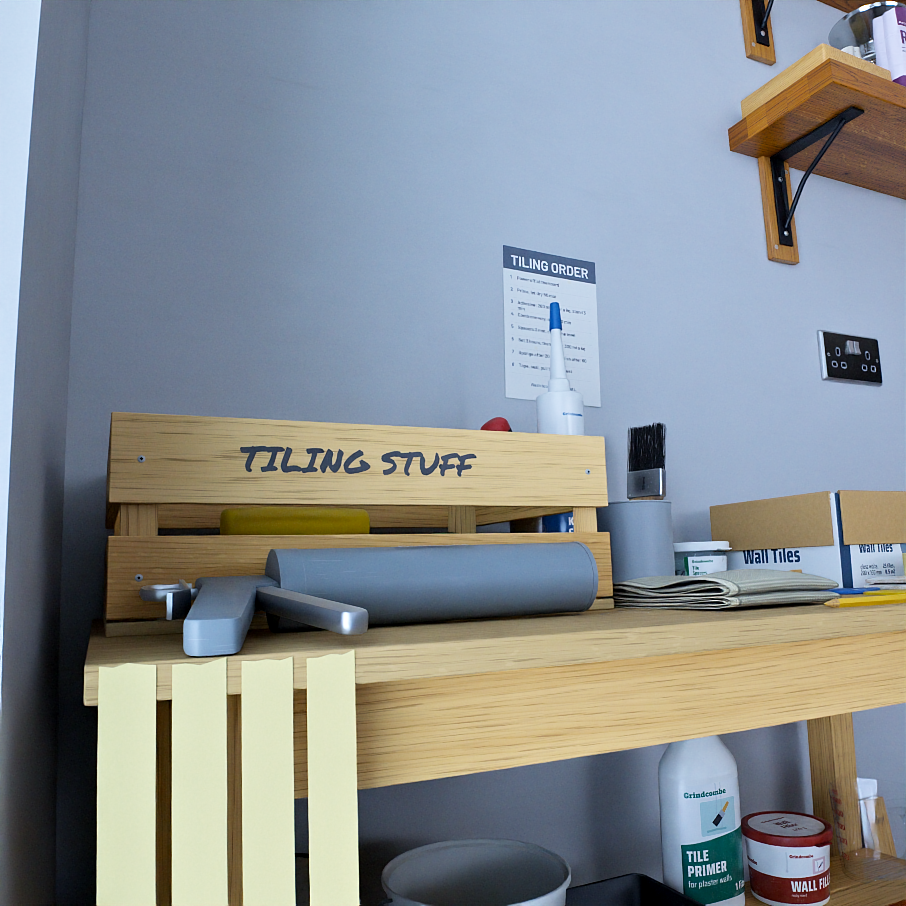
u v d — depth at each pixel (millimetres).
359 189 974
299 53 966
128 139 864
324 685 379
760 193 1279
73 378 807
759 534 992
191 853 344
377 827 872
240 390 878
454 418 985
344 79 988
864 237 1377
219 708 358
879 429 1319
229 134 914
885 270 1389
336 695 381
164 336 851
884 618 550
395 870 728
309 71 969
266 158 929
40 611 505
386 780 419
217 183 900
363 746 416
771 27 1336
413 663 400
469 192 1041
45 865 583
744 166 1272
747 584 578
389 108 1009
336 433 589
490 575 555
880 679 587
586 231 1114
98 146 849
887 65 1201
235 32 935
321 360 922
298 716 405
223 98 917
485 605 556
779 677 544
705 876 849
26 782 418
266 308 904
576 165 1124
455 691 443
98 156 848
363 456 595
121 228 848
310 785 370
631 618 540
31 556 429
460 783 920
